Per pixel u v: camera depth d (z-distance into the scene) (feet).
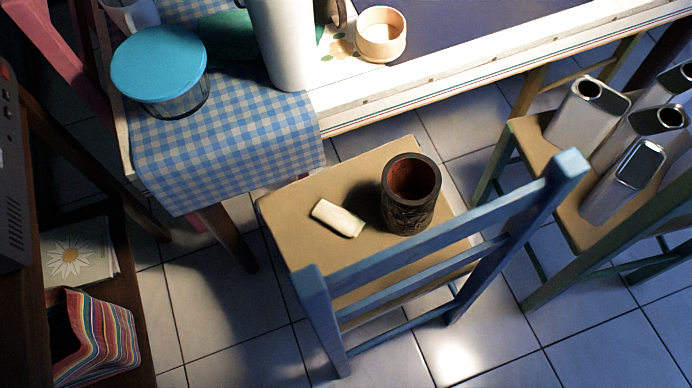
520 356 4.412
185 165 2.566
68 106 5.807
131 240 5.031
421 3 2.942
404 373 4.381
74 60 2.714
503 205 1.874
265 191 5.225
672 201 2.317
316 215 3.398
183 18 2.969
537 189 1.896
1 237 1.984
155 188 2.614
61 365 2.799
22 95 2.834
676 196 2.284
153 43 2.540
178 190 2.698
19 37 5.936
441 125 5.512
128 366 3.342
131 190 5.286
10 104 2.444
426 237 1.822
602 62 4.969
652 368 4.330
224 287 4.782
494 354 4.426
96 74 3.178
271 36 2.288
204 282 4.811
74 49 6.193
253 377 4.411
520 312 4.581
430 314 3.733
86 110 5.772
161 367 4.475
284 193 3.563
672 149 3.613
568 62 5.839
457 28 2.846
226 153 2.602
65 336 3.552
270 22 2.201
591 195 3.227
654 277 4.682
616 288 4.649
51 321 3.140
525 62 2.984
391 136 5.471
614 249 2.877
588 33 2.960
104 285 3.713
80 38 3.150
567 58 5.865
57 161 5.477
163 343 4.568
